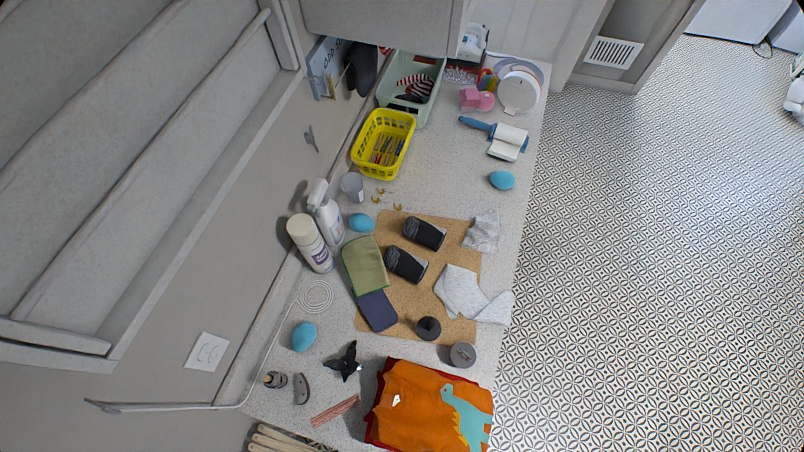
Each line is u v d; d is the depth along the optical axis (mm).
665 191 2182
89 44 342
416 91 1288
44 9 298
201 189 533
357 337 910
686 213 2107
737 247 2000
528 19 2205
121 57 353
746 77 2651
